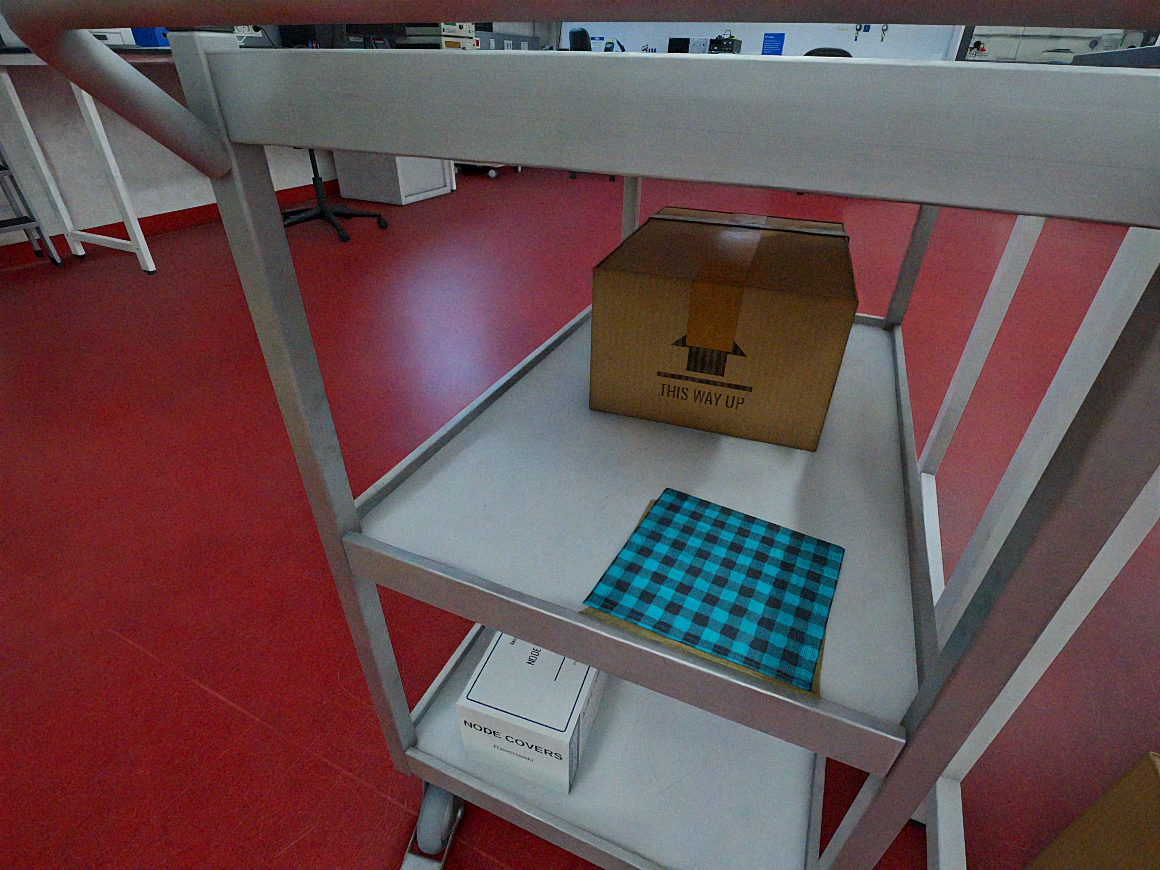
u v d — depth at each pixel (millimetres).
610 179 4959
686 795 636
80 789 779
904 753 340
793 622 423
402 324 2198
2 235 2638
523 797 631
